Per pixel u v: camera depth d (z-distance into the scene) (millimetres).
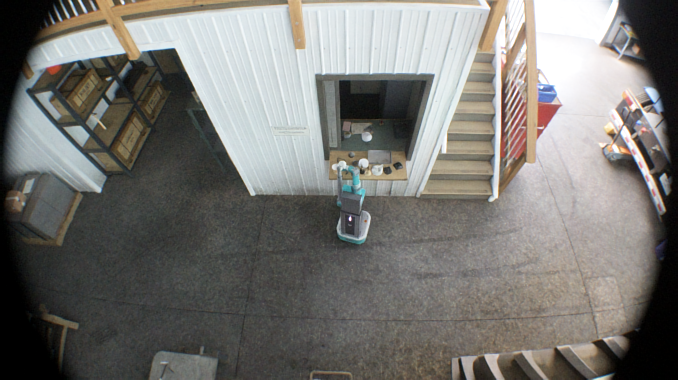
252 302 3846
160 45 2534
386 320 3679
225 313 3792
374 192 4607
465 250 4130
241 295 3901
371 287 3903
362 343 3528
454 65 2663
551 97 3744
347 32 2434
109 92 5082
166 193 4865
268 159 3987
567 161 4927
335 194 4703
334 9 2258
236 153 3900
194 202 4745
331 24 2391
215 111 3267
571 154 5011
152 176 5080
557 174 4782
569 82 6157
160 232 4460
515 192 4622
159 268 4134
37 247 4339
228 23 2393
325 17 2341
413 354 3430
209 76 2863
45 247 4340
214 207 4679
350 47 2565
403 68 2719
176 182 4984
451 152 4395
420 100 3066
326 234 4350
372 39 2472
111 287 3977
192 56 2666
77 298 3874
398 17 2314
